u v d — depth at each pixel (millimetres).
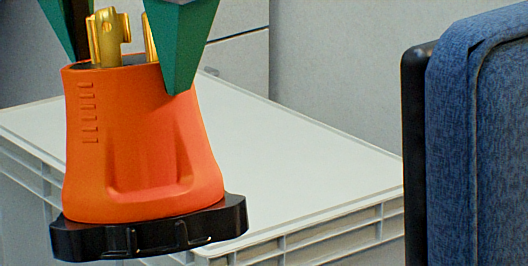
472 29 605
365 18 2420
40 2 549
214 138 1998
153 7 494
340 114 2528
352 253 1810
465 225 618
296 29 2558
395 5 2361
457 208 617
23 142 1984
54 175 1935
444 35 610
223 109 2111
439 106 608
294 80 2597
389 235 1836
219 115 2087
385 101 2435
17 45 2383
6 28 2395
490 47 602
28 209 2027
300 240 1743
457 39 603
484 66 605
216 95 2171
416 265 667
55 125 2048
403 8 2349
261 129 2032
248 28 2520
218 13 2459
